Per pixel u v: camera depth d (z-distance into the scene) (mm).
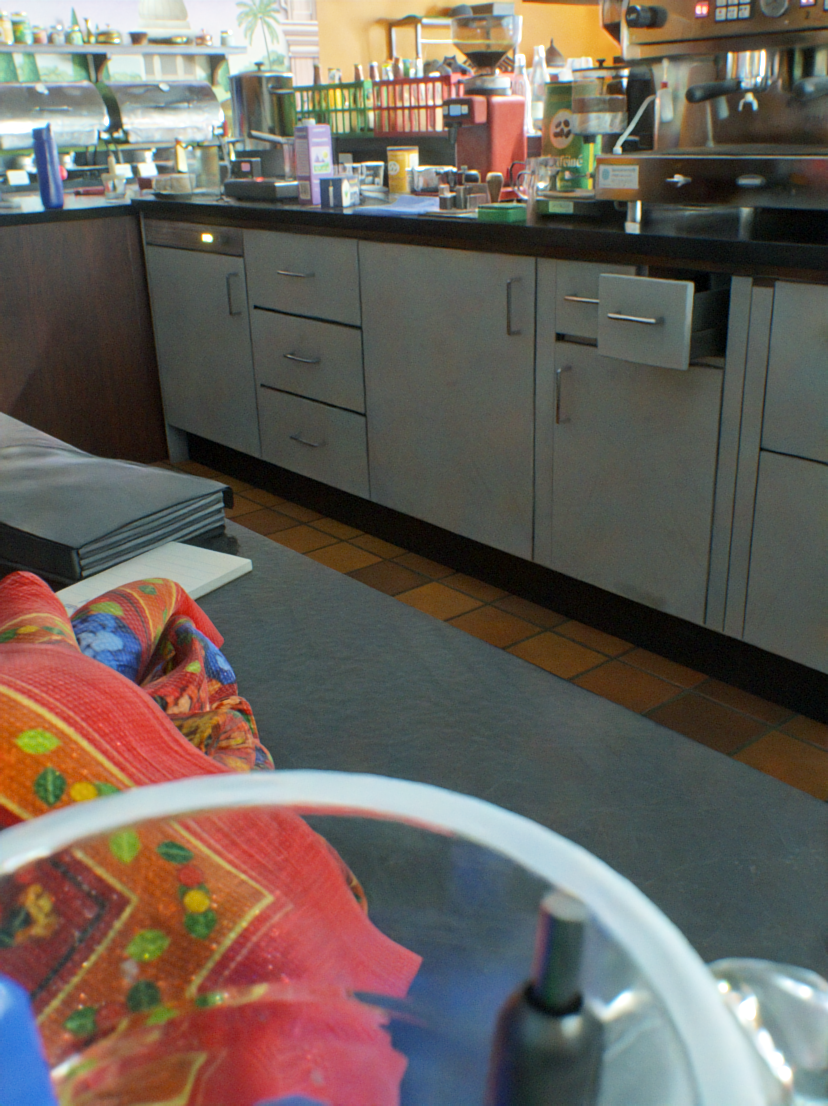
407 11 7341
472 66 7625
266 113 3494
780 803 364
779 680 2191
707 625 2213
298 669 464
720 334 2014
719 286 2183
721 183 1941
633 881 330
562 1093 96
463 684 447
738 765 386
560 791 375
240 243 3184
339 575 559
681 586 2233
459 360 2577
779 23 1853
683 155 1990
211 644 411
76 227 3535
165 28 6317
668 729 410
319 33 6962
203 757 301
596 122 2325
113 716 284
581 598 2572
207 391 3577
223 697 413
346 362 2932
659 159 2027
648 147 2403
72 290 3583
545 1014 104
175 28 6354
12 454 690
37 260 3483
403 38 7378
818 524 1949
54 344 3593
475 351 2526
